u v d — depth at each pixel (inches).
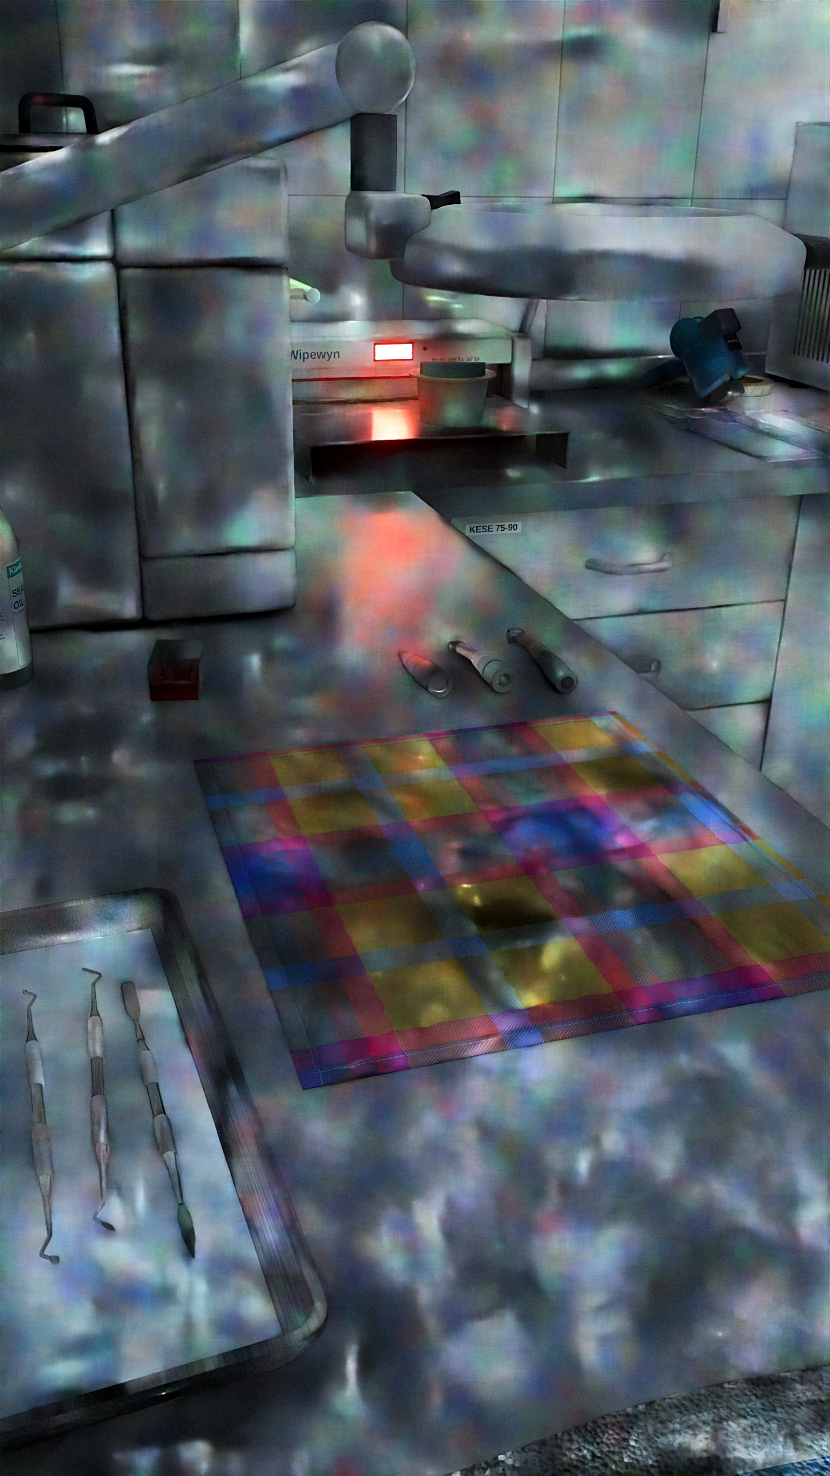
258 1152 18.99
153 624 41.92
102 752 33.07
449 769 32.41
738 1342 17.00
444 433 61.18
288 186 74.62
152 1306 17.15
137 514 39.58
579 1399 16.19
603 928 25.90
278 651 39.88
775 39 79.64
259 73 21.84
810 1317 17.39
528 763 32.81
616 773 32.37
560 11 75.12
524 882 27.48
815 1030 23.09
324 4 71.21
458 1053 22.28
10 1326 16.82
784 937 25.72
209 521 40.18
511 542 62.45
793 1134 20.63
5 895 26.73
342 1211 18.97
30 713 35.24
